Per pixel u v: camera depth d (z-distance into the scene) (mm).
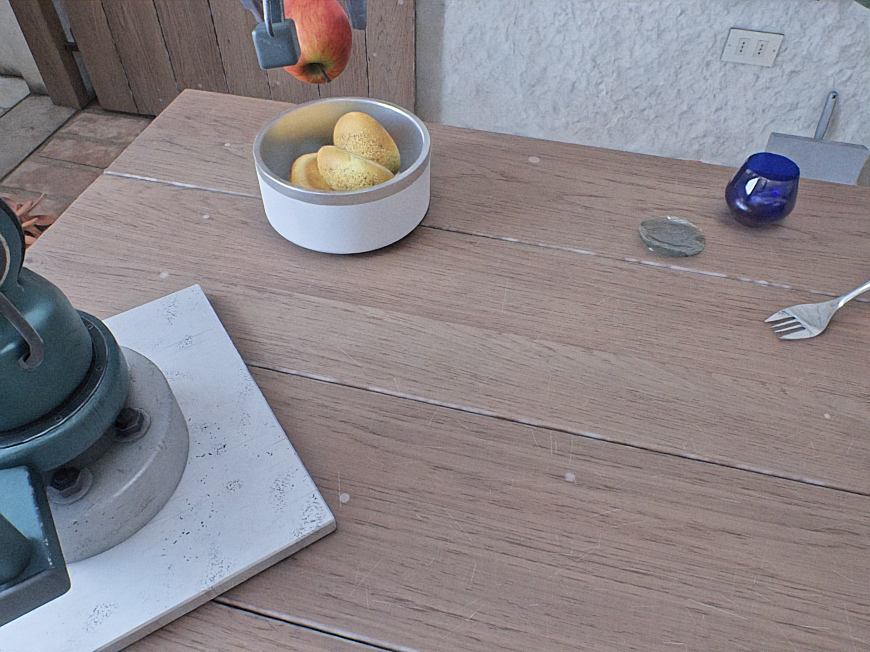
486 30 1867
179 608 398
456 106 2063
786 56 1718
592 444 493
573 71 1890
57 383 357
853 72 1705
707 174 722
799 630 404
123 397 399
